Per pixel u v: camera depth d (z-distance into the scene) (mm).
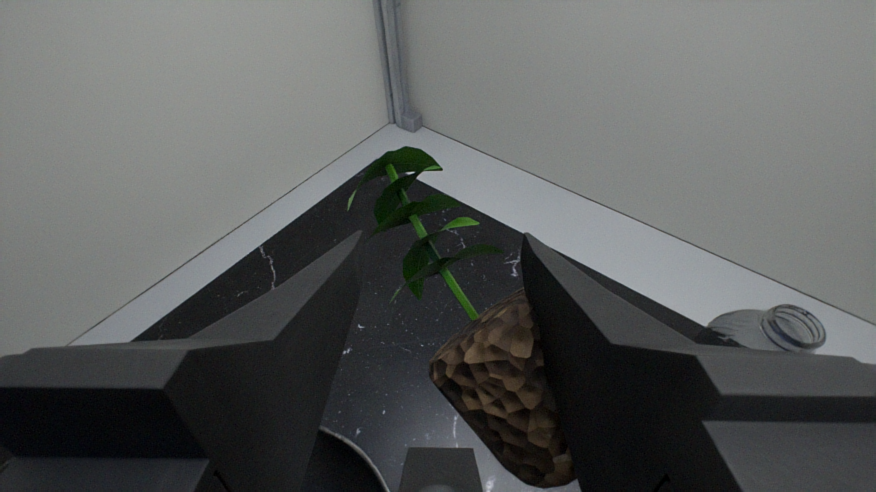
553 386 104
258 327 77
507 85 549
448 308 469
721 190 459
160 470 56
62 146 361
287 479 85
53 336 430
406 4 567
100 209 409
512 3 471
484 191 600
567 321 92
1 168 335
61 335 436
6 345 398
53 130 350
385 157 137
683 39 389
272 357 74
